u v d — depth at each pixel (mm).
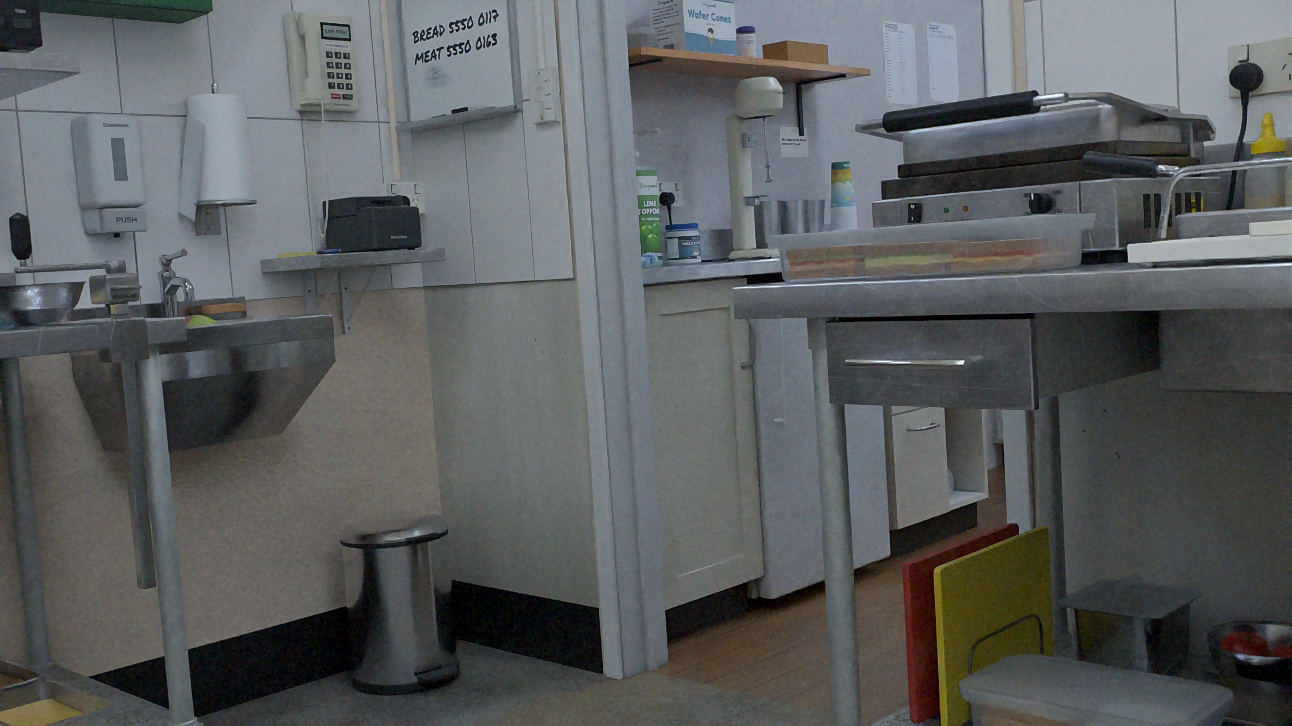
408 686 3013
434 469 3420
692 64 3894
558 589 3149
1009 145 1809
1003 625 1866
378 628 3006
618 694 2917
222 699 2994
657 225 3741
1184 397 2073
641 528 3036
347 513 3233
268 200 3065
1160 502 2117
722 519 3353
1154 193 1741
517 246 3114
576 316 3008
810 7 4548
